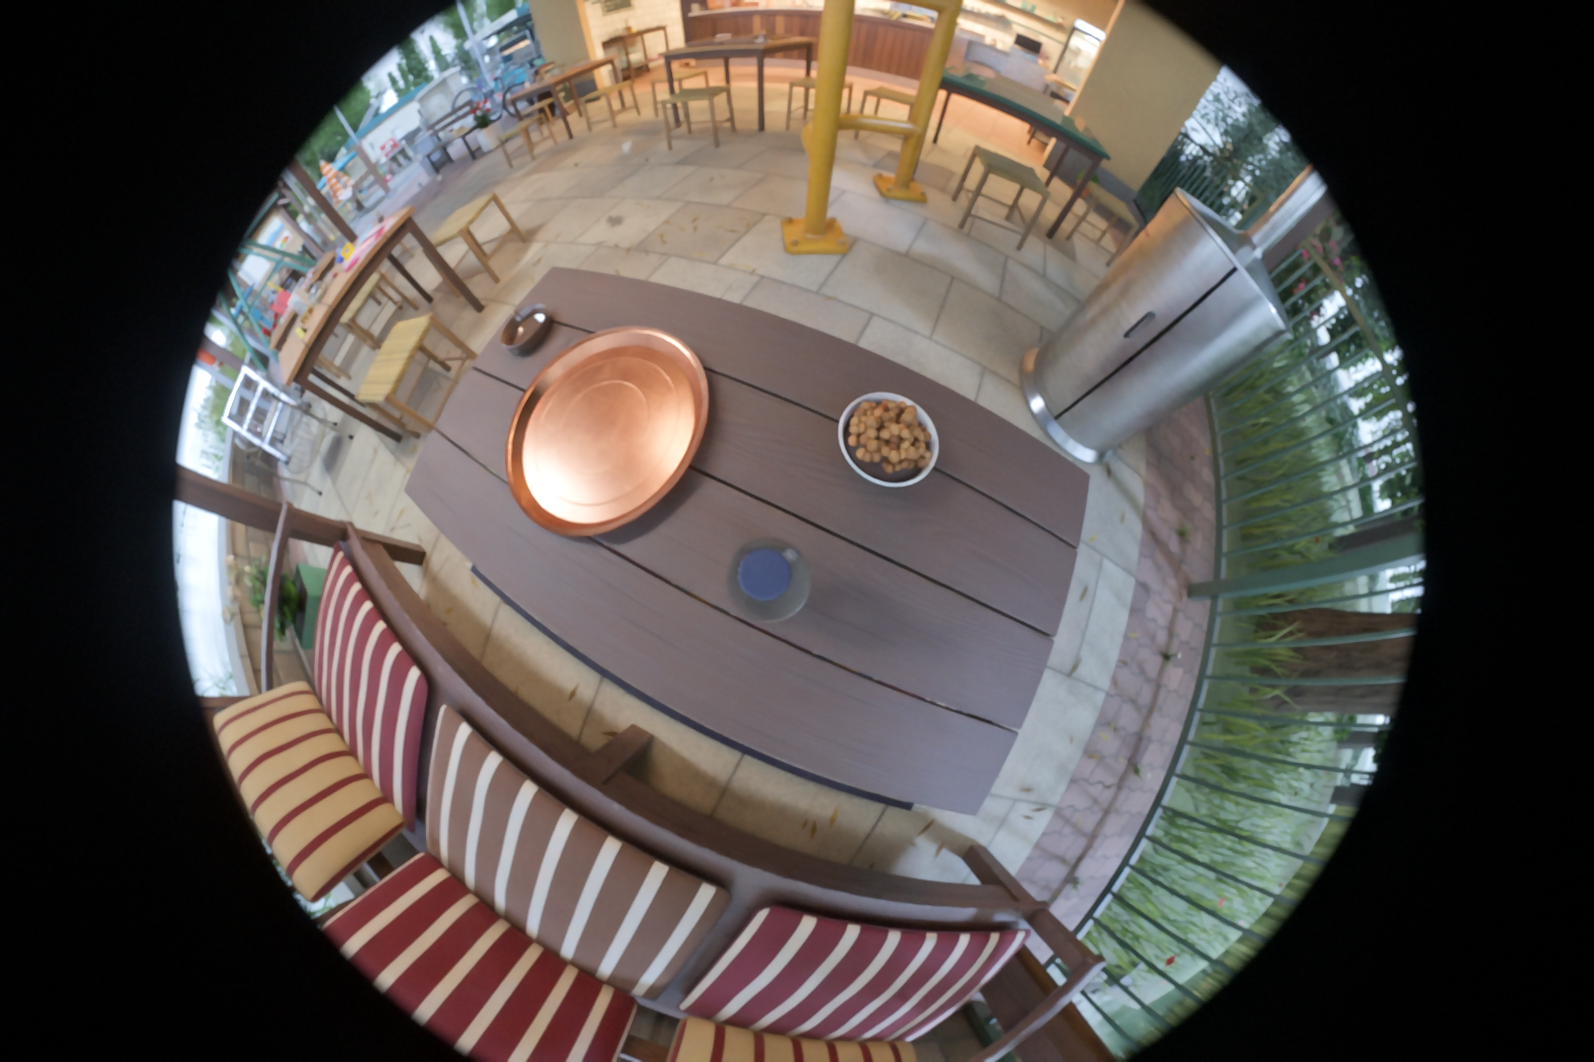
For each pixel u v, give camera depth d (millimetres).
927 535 444
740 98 1646
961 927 398
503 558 413
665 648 403
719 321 501
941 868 712
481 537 417
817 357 491
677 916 357
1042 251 1248
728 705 393
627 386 468
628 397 464
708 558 427
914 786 376
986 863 624
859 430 402
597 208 1201
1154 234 383
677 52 839
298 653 506
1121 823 717
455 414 458
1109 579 910
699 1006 289
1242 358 348
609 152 1384
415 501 421
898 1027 262
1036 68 1481
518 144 1635
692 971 354
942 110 1222
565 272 529
